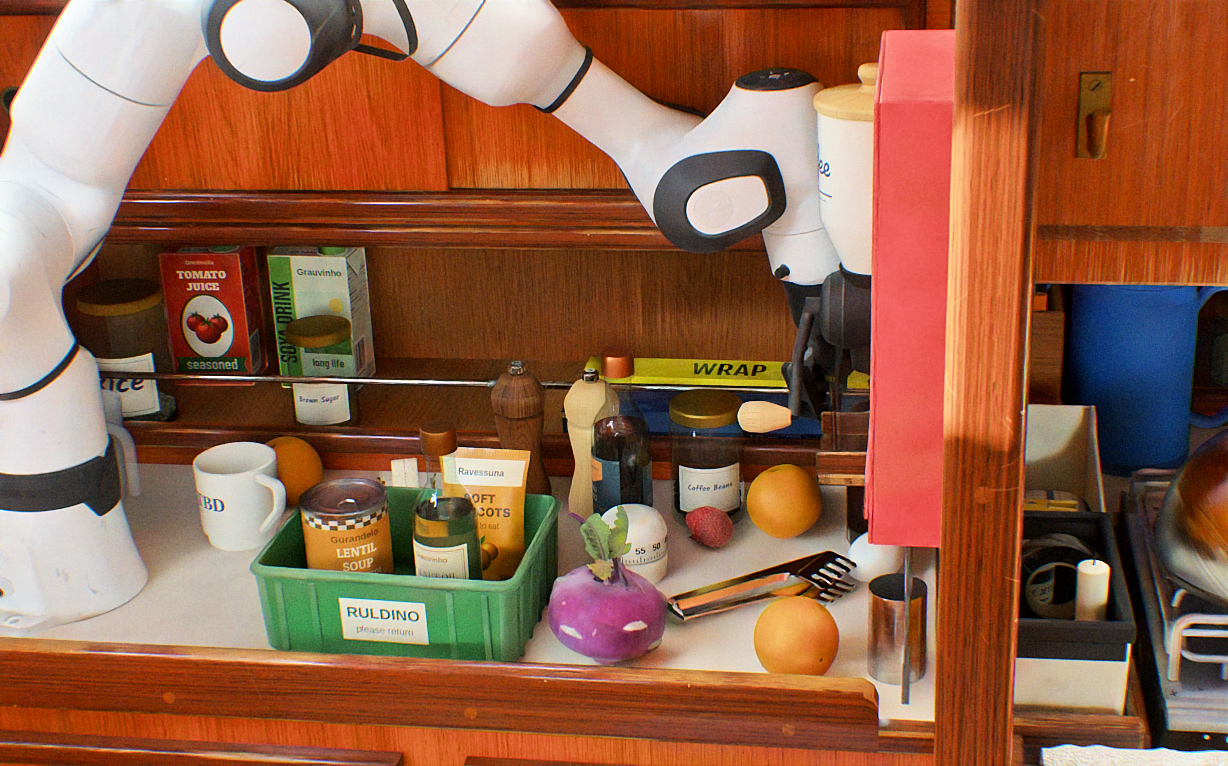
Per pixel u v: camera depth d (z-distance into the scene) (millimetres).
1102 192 1006
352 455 1954
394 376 2169
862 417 1647
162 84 1514
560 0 1724
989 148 856
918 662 1527
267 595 1592
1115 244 1016
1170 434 1856
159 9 1476
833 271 1636
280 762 1568
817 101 1493
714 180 1572
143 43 1484
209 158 1870
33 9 1808
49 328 1583
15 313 1536
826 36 1739
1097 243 1017
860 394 1853
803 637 1498
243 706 1552
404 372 2179
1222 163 991
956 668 960
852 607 1651
